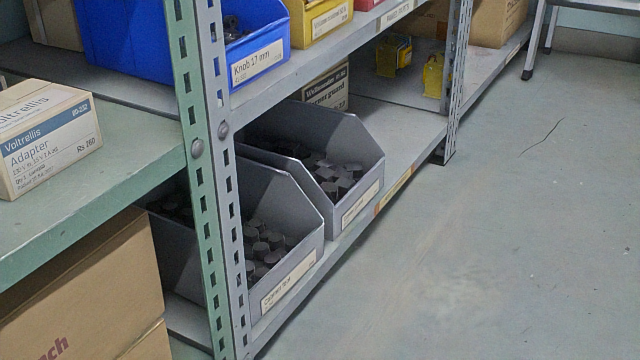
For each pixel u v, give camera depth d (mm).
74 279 637
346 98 1584
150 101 764
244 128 1417
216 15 667
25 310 589
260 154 1133
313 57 878
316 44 921
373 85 1728
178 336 965
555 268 1259
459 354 1075
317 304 1182
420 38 2036
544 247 1316
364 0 1035
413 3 1142
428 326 1130
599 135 1722
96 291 671
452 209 1436
